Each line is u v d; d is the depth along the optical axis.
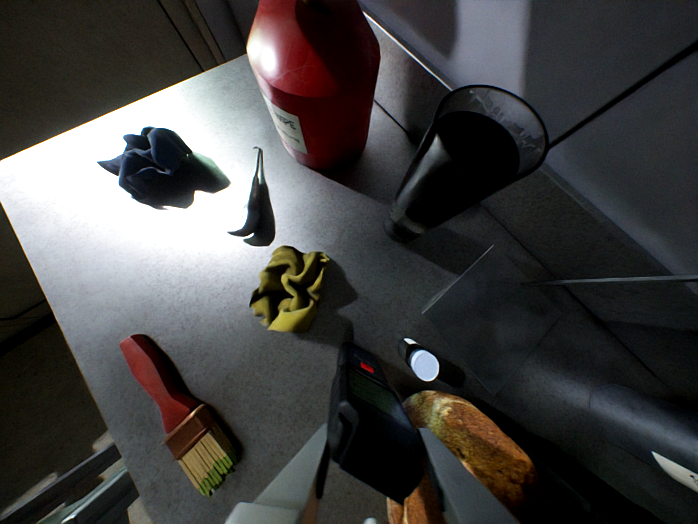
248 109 0.272
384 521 0.169
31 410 0.873
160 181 0.236
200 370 0.189
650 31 0.110
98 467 0.331
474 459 0.107
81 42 0.436
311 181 0.249
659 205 0.146
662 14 0.105
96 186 0.229
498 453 0.111
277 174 0.249
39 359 0.924
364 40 0.154
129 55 0.492
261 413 0.183
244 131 0.262
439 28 0.186
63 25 0.408
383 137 0.275
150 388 0.171
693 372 0.183
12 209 0.216
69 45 0.430
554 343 0.217
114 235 0.216
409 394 0.195
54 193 0.224
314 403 0.188
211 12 0.502
